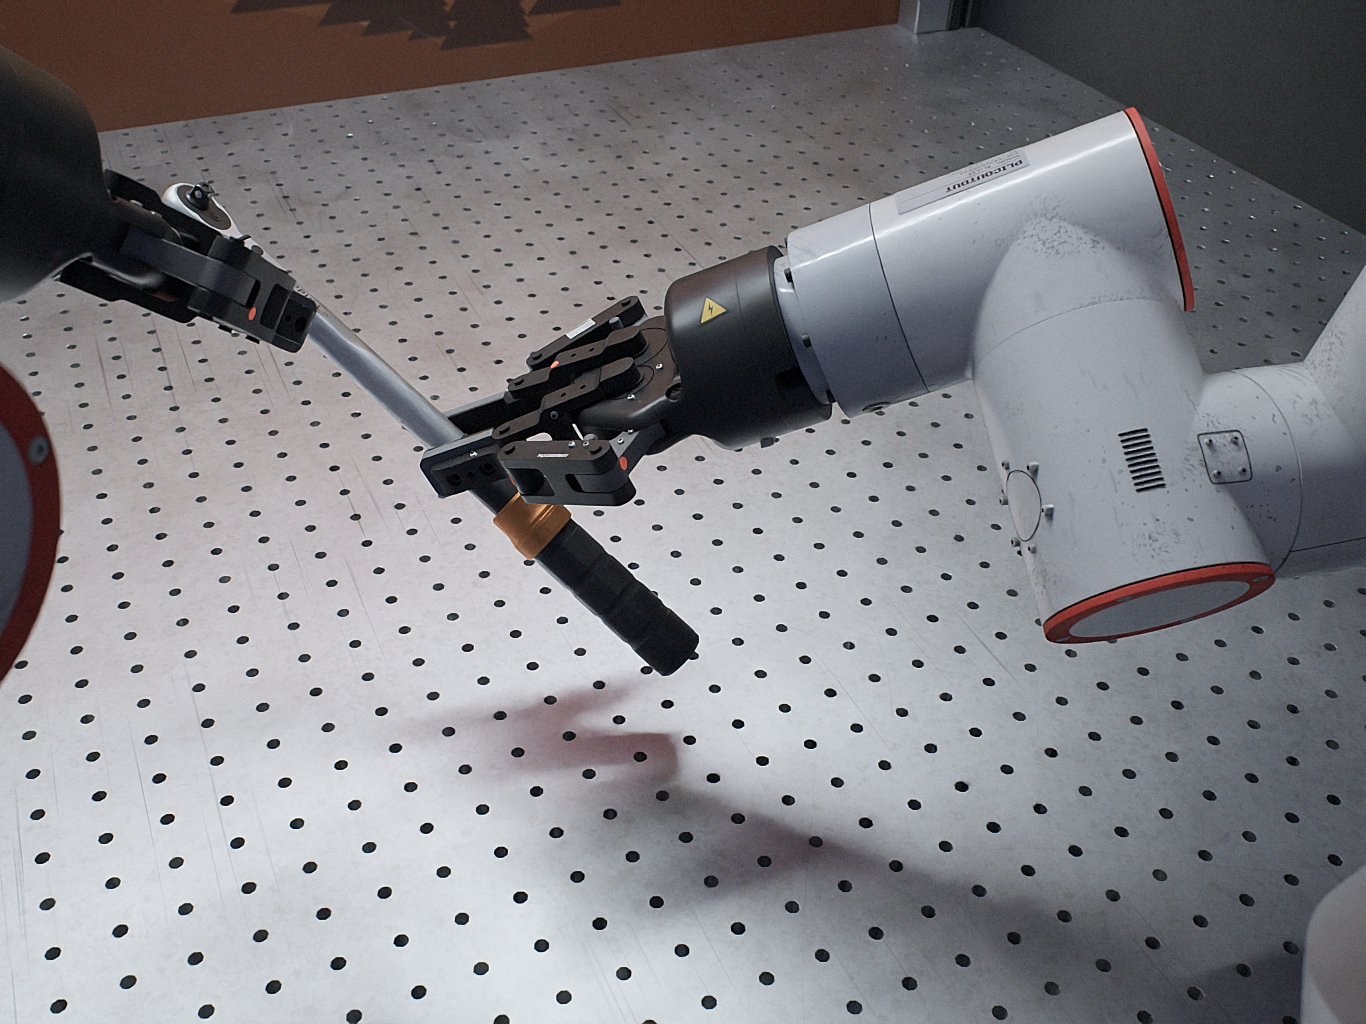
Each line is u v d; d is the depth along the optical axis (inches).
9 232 14.64
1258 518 17.77
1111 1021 20.28
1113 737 24.85
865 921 21.56
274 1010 20.05
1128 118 19.10
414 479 30.54
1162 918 21.75
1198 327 36.99
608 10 50.78
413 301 36.96
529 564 28.54
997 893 22.05
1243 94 71.49
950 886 22.14
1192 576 16.92
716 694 25.45
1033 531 18.36
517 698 25.23
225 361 34.27
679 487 30.57
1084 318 18.21
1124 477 17.46
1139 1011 20.45
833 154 45.67
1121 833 23.31
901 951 21.14
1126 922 21.68
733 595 27.70
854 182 43.92
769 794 23.57
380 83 48.64
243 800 23.15
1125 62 66.62
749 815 23.19
